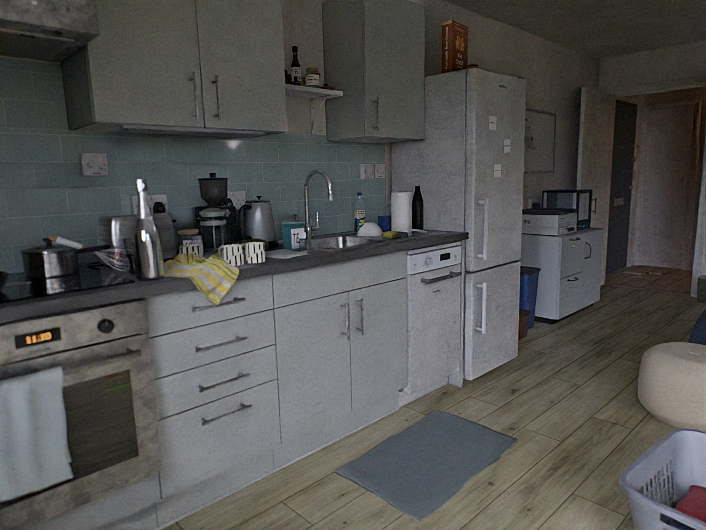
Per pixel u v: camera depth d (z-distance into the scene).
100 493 1.522
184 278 1.639
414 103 2.782
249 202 2.274
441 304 2.694
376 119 2.590
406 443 2.303
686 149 5.985
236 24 1.995
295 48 2.409
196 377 1.749
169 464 1.714
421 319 2.586
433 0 3.289
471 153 2.693
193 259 1.862
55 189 1.893
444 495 1.913
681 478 1.827
